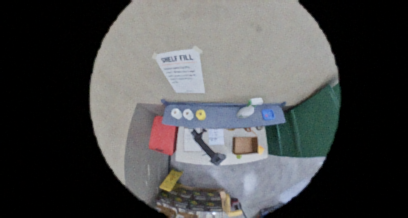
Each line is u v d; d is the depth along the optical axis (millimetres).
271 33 172
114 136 319
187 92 502
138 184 337
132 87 427
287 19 112
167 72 339
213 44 234
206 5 124
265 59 268
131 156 450
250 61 288
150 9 97
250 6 116
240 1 109
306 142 436
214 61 298
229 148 801
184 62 297
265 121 564
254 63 294
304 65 239
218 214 362
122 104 475
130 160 413
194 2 114
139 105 730
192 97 563
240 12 137
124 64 239
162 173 887
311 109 455
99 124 184
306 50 171
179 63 299
